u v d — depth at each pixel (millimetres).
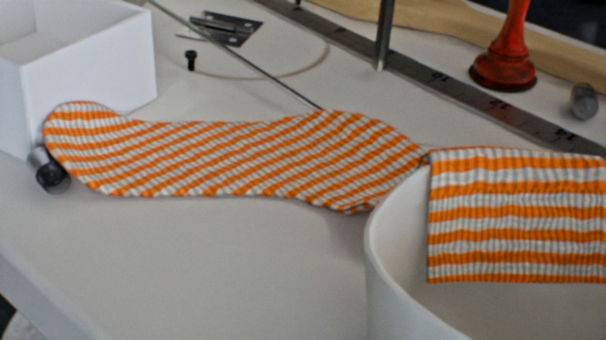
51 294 373
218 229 416
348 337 358
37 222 413
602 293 363
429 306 364
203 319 362
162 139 477
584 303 367
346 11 649
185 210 428
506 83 558
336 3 653
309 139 485
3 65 430
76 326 362
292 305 373
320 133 488
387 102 540
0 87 440
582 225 345
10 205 424
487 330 363
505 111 532
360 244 413
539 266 352
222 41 600
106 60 474
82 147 451
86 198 432
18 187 437
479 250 353
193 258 396
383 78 569
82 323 359
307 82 557
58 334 381
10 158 460
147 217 421
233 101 529
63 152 435
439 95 551
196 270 389
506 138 509
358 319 368
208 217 424
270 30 625
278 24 635
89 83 468
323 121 495
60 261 389
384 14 549
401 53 604
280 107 526
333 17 653
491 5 3011
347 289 384
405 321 281
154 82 518
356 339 357
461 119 526
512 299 373
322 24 633
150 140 475
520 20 549
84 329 358
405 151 469
